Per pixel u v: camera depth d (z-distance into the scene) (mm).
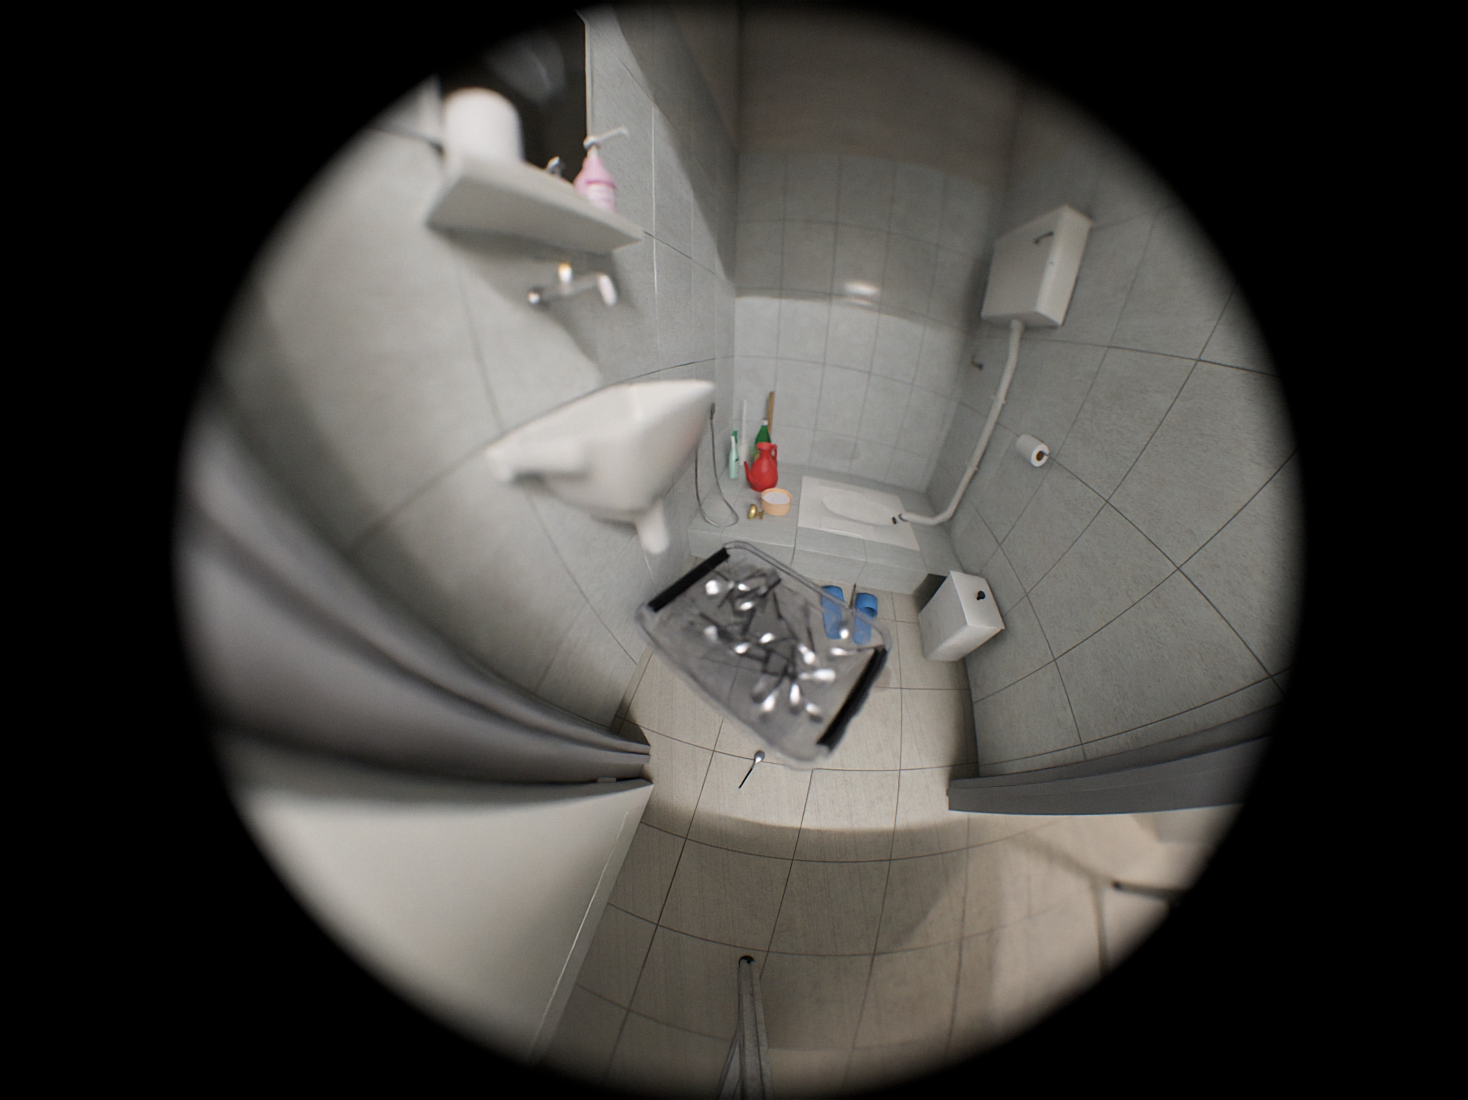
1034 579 503
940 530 1144
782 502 1148
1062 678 309
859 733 645
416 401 118
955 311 657
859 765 567
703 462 1134
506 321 177
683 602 573
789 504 1140
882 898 236
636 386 425
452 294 95
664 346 576
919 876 257
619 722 665
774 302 923
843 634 514
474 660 242
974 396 825
